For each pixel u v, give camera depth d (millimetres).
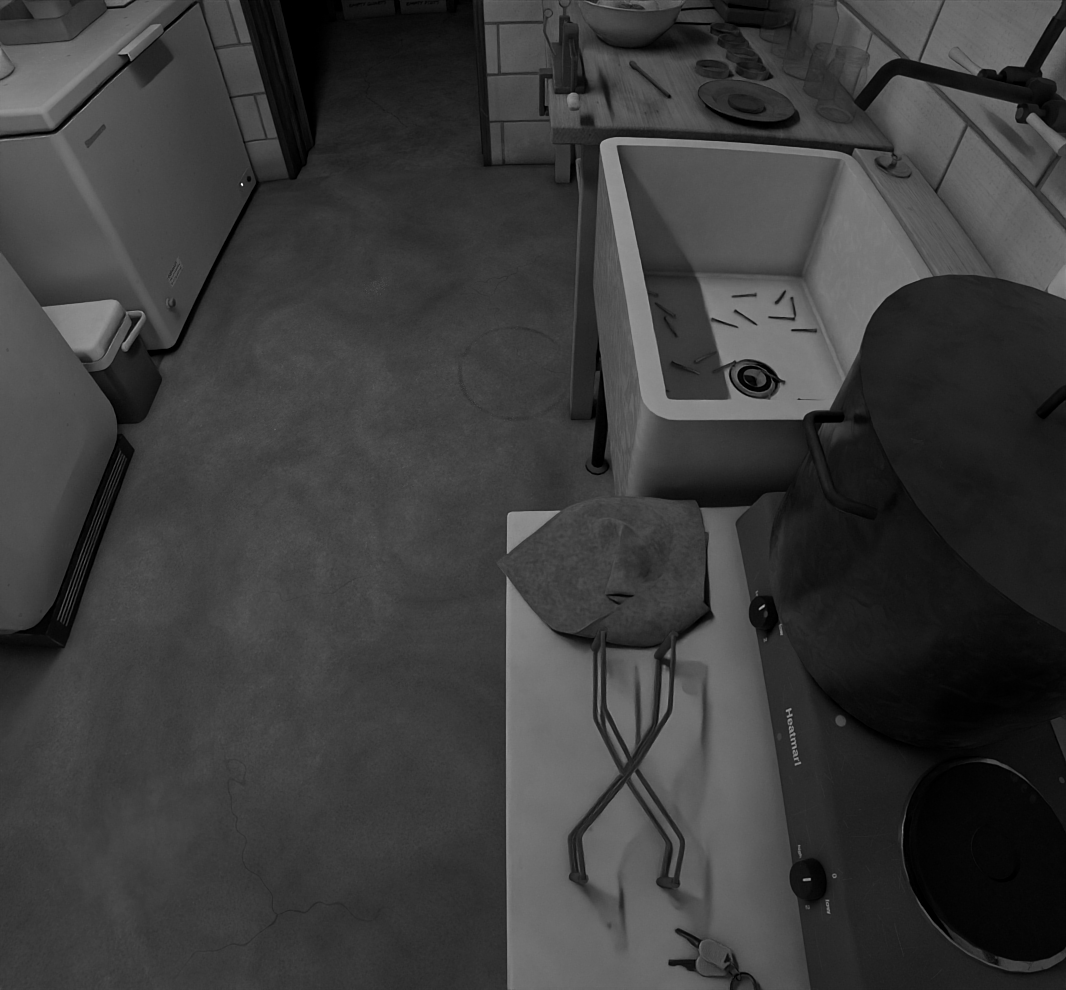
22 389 1224
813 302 1182
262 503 1638
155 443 1753
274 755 1272
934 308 442
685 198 1089
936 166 941
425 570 1535
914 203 920
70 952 1031
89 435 1469
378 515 1621
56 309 1627
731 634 656
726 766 579
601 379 1431
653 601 658
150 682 1349
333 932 1076
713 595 682
